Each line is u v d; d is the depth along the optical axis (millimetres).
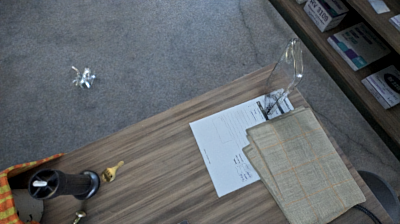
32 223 289
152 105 1225
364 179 897
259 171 364
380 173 1086
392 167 1097
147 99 1239
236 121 399
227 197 352
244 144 384
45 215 342
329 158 363
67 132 1167
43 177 275
